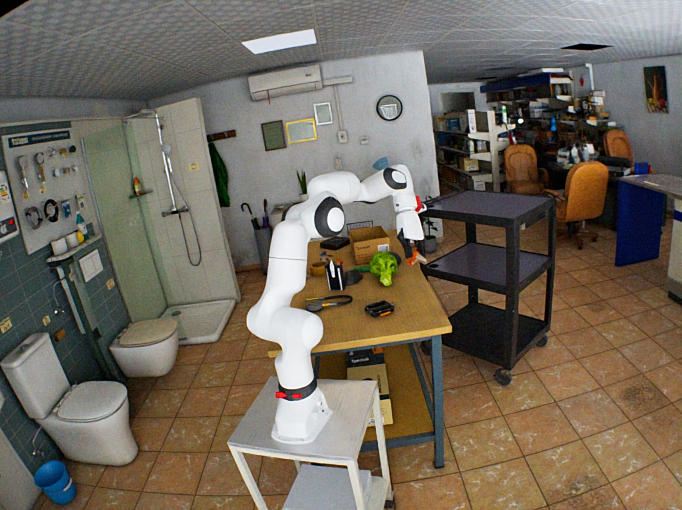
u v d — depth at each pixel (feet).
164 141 11.675
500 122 19.609
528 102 28.176
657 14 6.838
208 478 6.132
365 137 14.963
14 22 3.441
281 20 7.585
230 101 14.390
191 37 7.348
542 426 6.186
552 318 9.498
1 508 4.216
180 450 6.850
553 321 9.355
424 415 6.080
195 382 9.132
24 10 3.293
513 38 12.032
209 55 9.480
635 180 9.901
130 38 6.163
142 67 8.733
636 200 10.771
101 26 5.018
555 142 23.701
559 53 15.531
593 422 5.899
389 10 7.903
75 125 8.761
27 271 6.680
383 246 7.322
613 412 5.956
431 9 8.030
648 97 15.144
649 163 16.402
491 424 6.556
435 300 5.580
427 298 5.679
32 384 5.652
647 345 7.429
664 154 15.074
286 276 3.654
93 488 5.729
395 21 8.982
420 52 14.010
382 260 6.416
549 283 7.991
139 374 8.776
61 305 7.709
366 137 14.963
